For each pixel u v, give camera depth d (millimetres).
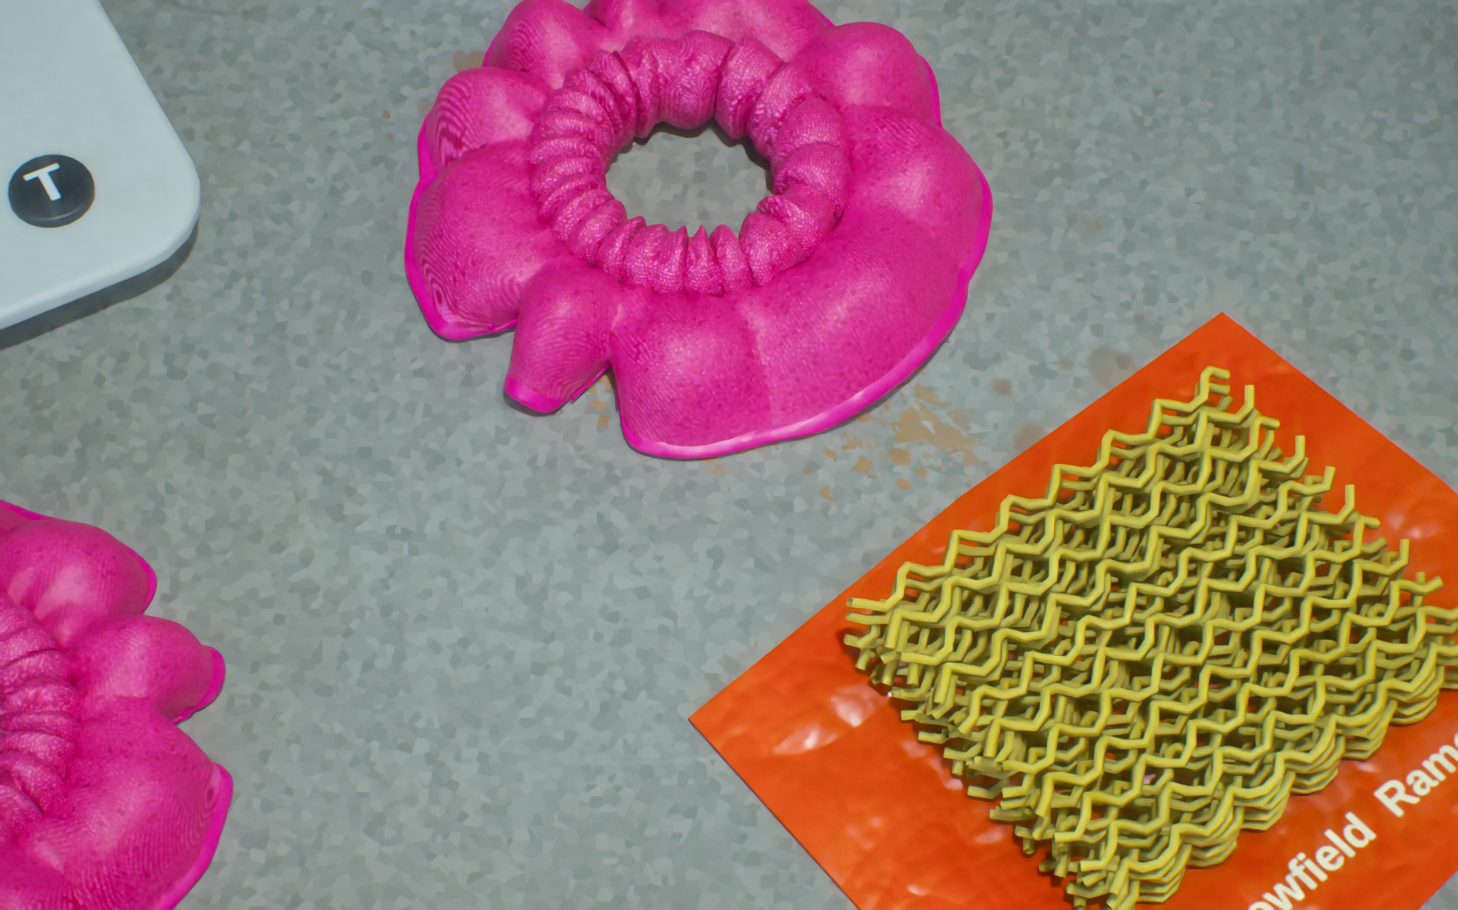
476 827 766
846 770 773
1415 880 762
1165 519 788
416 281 835
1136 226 853
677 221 851
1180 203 857
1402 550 779
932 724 779
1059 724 756
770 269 819
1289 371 830
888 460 817
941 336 825
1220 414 799
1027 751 773
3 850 741
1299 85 876
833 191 828
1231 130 868
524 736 778
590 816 768
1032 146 865
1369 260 849
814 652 788
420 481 811
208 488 809
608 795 771
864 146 840
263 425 818
